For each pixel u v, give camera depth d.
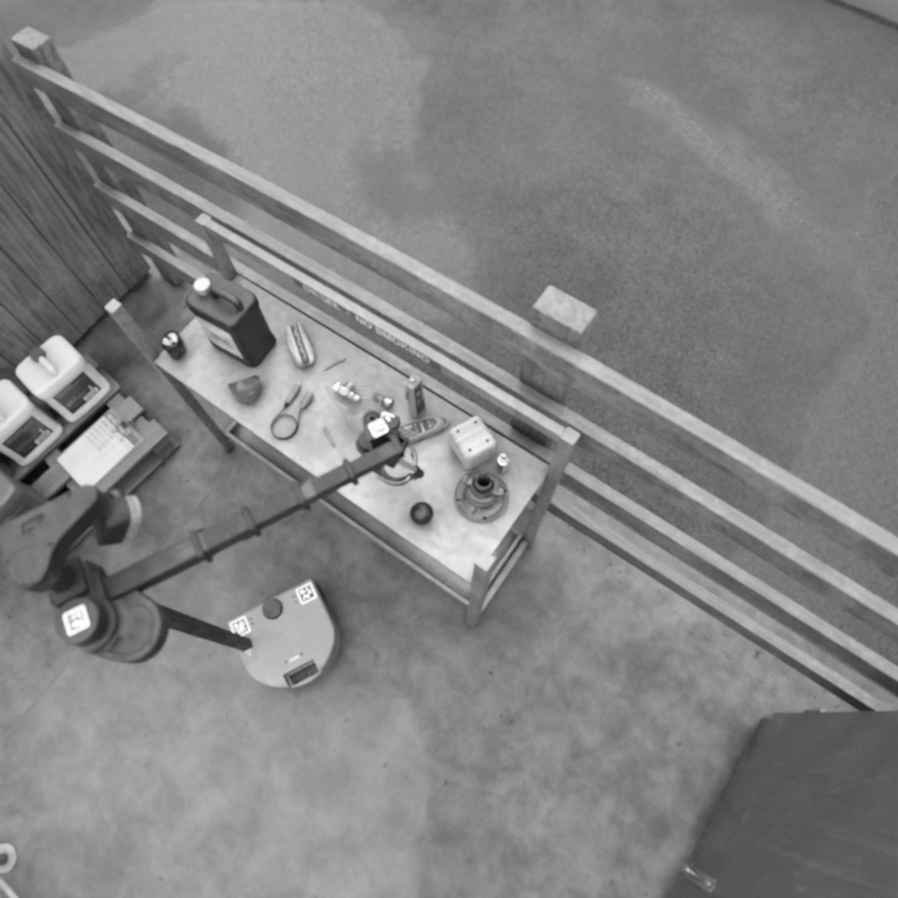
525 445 1.933
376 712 2.240
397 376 1.894
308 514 2.531
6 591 2.443
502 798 2.120
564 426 1.662
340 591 2.410
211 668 2.313
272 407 1.868
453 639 2.330
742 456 1.304
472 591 1.716
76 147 2.187
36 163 2.229
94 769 2.184
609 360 2.756
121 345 2.869
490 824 2.090
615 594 2.373
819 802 1.490
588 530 2.159
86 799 2.146
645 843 2.049
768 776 1.800
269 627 2.208
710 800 2.091
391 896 2.014
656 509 2.494
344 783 2.152
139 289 2.989
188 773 2.175
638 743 2.171
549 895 2.001
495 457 1.786
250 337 1.813
